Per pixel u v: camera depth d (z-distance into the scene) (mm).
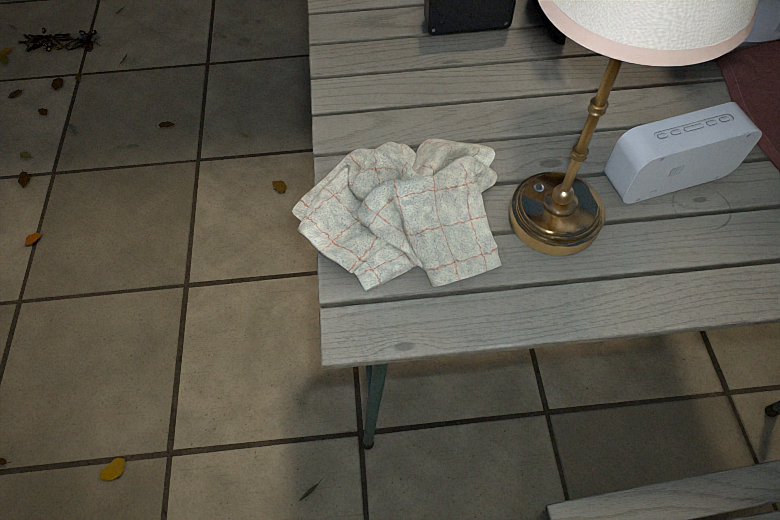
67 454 1208
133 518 1141
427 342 554
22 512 1150
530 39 779
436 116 708
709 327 561
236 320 1362
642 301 572
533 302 574
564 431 1213
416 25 798
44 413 1254
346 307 575
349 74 752
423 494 1154
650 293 577
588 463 1179
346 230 604
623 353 1303
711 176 635
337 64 759
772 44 763
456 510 1138
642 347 1309
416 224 566
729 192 640
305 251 1458
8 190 1575
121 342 1337
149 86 1779
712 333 1324
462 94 727
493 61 759
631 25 344
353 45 778
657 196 639
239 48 1864
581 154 527
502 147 680
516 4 818
